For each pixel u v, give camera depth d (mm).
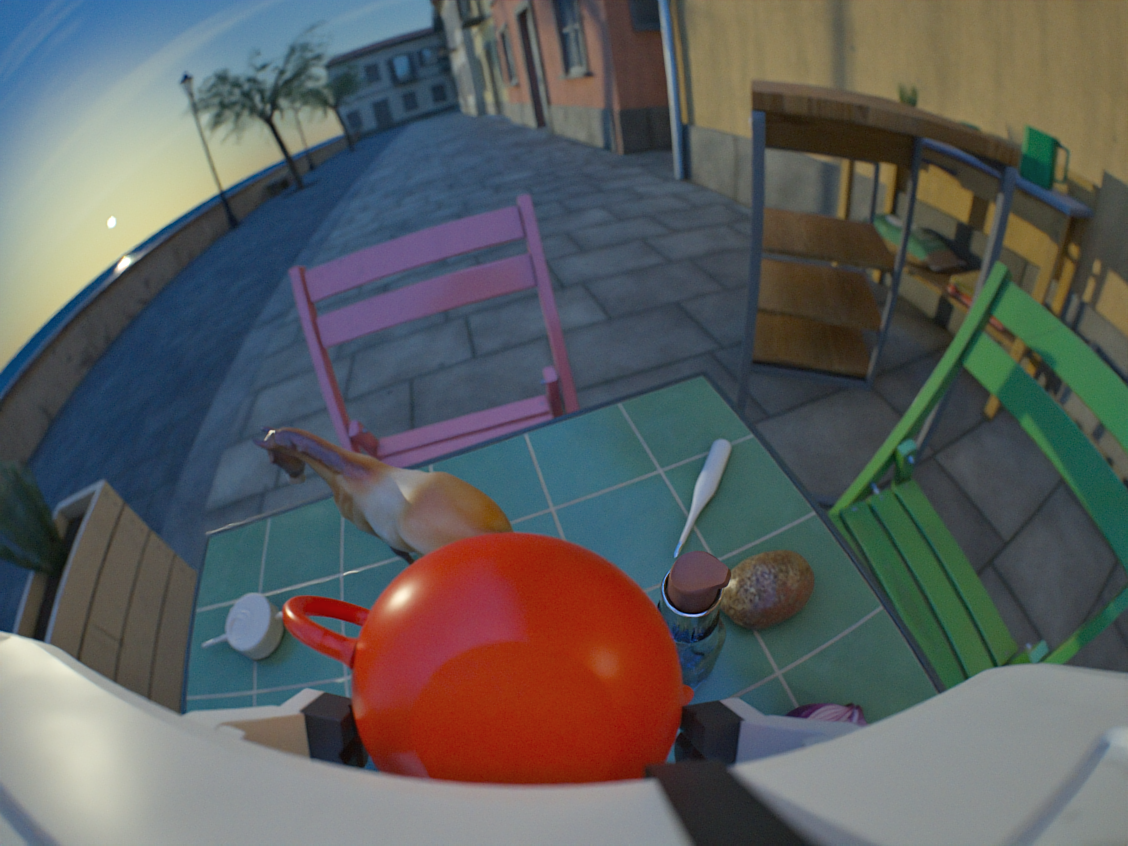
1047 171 670
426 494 233
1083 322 845
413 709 61
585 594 75
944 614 437
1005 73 728
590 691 65
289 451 255
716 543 327
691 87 2863
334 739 67
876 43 1238
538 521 367
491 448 435
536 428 447
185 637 800
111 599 588
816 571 293
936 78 1062
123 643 572
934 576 481
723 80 2472
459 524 227
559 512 370
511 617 69
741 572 274
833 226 1357
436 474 248
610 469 396
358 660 71
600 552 338
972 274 1220
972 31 743
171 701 640
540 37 5577
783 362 1502
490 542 85
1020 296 377
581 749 62
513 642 66
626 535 345
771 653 257
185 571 905
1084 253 760
